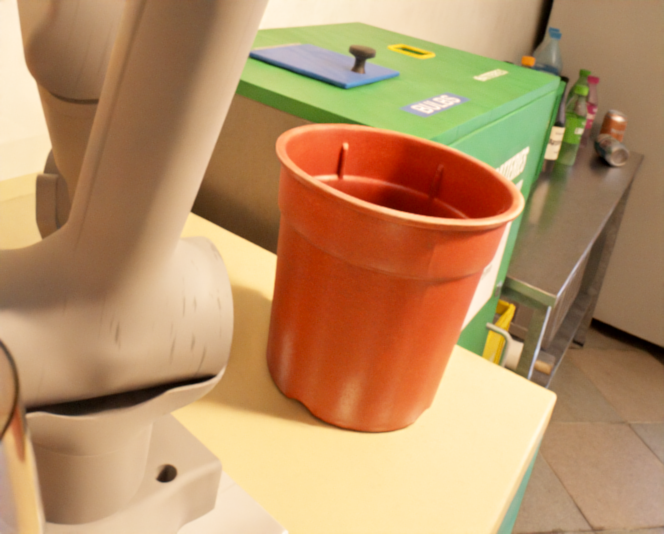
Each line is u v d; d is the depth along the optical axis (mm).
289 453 415
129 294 275
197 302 305
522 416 486
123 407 315
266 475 395
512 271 1202
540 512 1531
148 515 314
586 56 2263
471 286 436
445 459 433
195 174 257
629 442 1815
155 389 331
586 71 2139
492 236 421
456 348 555
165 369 300
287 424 439
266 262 635
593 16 2245
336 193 404
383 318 418
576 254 1319
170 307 293
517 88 931
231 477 389
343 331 426
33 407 305
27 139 717
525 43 2348
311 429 438
